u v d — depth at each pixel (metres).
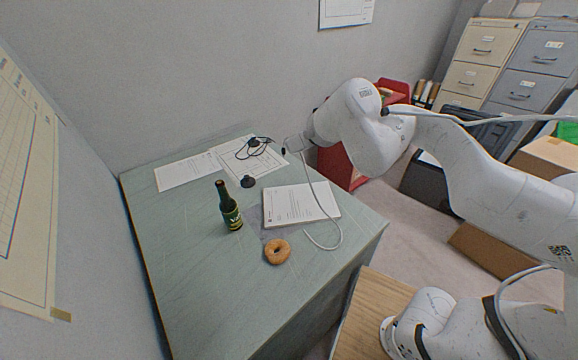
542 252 0.232
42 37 0.721
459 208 0.272
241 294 0.622
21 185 0.370
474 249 1.549
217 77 1.149
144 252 0.730
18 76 0.613
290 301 0.606
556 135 1.487
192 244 0.750
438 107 2.600
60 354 0.273
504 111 2.155
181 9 0.915
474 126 1.773
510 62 1.974
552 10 2.037
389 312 0.731
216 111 1.240
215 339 0.542
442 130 0.322
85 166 0.741
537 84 1.907
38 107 0.627
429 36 2.398
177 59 0.994
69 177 0.576
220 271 0.675
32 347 0.245
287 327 0.620
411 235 1.767
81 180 0.641
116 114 0.950
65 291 0.339
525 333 0.317
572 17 1.887
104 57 0.838
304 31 1.350
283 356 0.796
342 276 0.763
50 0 0.695
